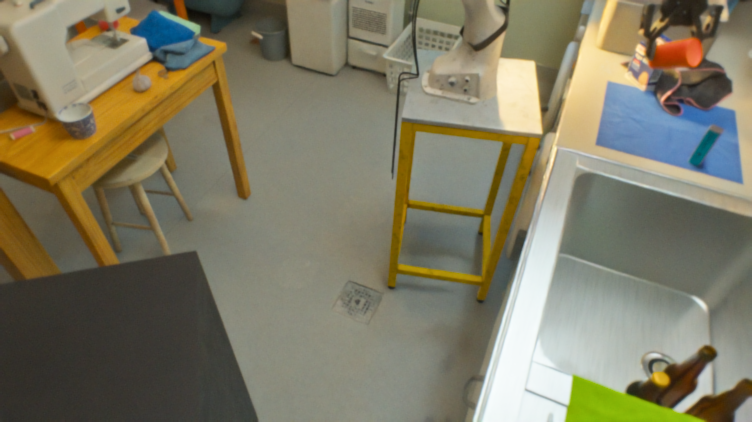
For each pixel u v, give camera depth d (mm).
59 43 1354
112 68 1545
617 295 1218
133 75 1617
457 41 2858
